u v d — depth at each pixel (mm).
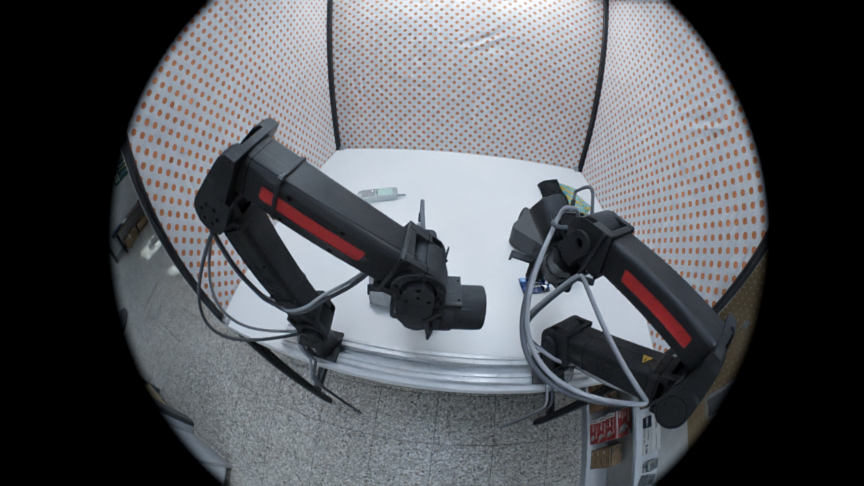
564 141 1025
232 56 356
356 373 458
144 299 1195
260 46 443
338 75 917
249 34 371
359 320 550
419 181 956
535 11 644
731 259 229
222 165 159
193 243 395
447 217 812
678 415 112
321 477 744
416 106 1011
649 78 460
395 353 479
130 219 1736
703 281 318
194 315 1306
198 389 880
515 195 914
